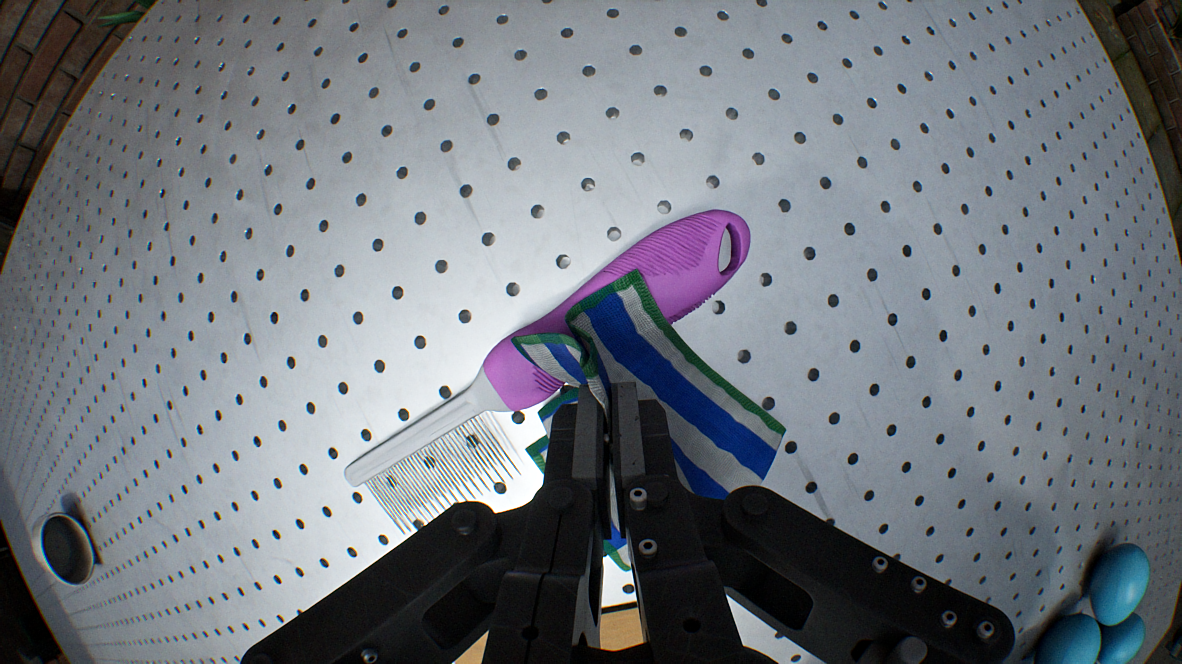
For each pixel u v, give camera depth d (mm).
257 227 179
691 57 204
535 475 184
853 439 197
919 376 203
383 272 184
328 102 187
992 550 201
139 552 144
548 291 190
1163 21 1080
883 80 213
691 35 205
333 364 179
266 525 166
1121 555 181
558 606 52
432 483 179
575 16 200
